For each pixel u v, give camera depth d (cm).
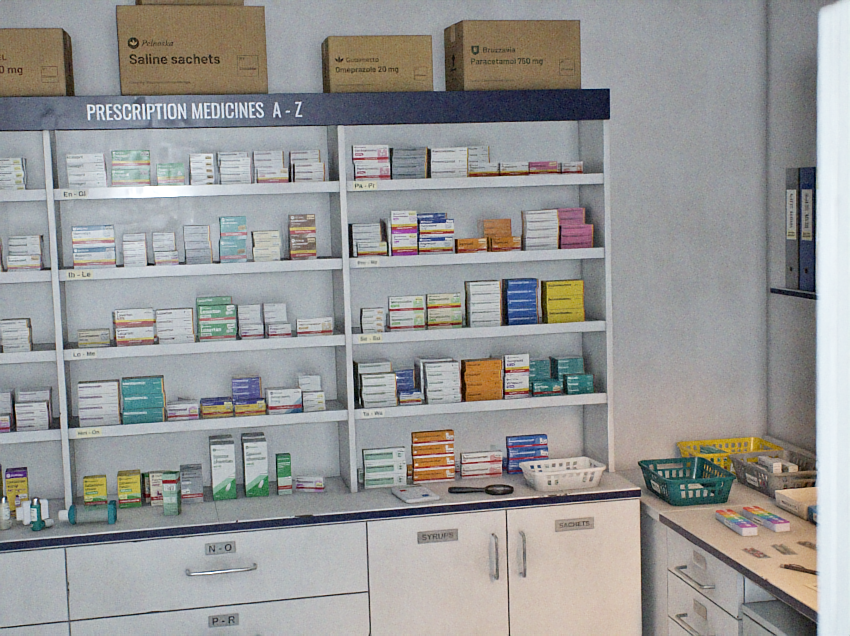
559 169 390.5
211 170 364.9
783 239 411.7
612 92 407.5
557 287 387.7
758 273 423.7
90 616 344.4
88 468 384.0
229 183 364.0
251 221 386.9
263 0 382.4
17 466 379.7
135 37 353.2
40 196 352.3
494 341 406.3
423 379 391.0
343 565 357.4
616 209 411.5
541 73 379.0
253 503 368.3
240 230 368.6
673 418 422.5
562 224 395.0
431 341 402.0
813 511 346.7
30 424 360.3
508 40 375.7
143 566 346.0
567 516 369.8
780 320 416.4
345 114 365.5
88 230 357.8
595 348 399.8
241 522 349.7
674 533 360.2
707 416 424.9
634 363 417.8
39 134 372.1
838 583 68.8
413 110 369.4
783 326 414.7
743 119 417.5
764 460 394.5
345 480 388.1
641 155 411.5
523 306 387.7
